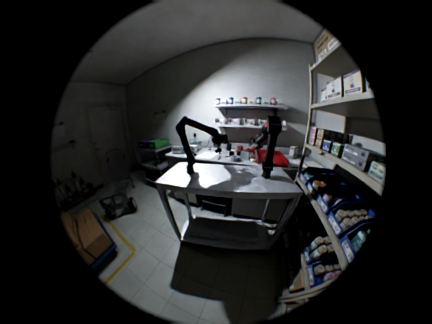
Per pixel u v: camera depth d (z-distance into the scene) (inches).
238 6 16.82
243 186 24.46
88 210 28.43
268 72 42.65
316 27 14.19
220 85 53.61
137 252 29.32
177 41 38.38
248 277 24.17
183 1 13.26
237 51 42.80
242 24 27.28
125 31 18.48
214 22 26.91
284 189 22.09
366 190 11.66
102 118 63.44
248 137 59.18
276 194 21.47
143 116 81.76
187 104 64.32
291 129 49.13
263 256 31.46
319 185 21.58
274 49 35.97
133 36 24.05
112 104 69.43
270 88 45.65
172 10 16.70
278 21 20.46
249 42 38.45
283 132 51.30
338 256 6.71
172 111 69.86
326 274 8.34
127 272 19.45
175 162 53.48
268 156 25.82
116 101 72.88
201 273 26.33
